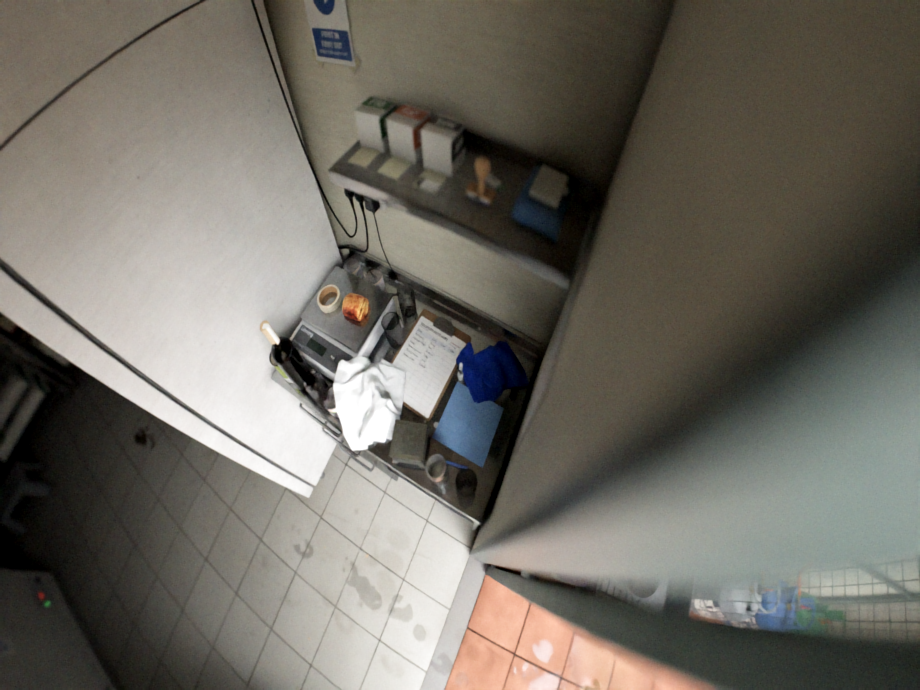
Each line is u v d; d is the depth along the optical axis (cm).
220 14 43.4
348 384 94.0
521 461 52.4
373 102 58.2
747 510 5.5
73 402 156.2
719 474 5.1
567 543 15.9
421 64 57.0
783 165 5.2
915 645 5.0
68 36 22.2
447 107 62.5
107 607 115.9
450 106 62.1
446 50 53.1
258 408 99.5
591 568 18.8
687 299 8.9
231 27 46.8
